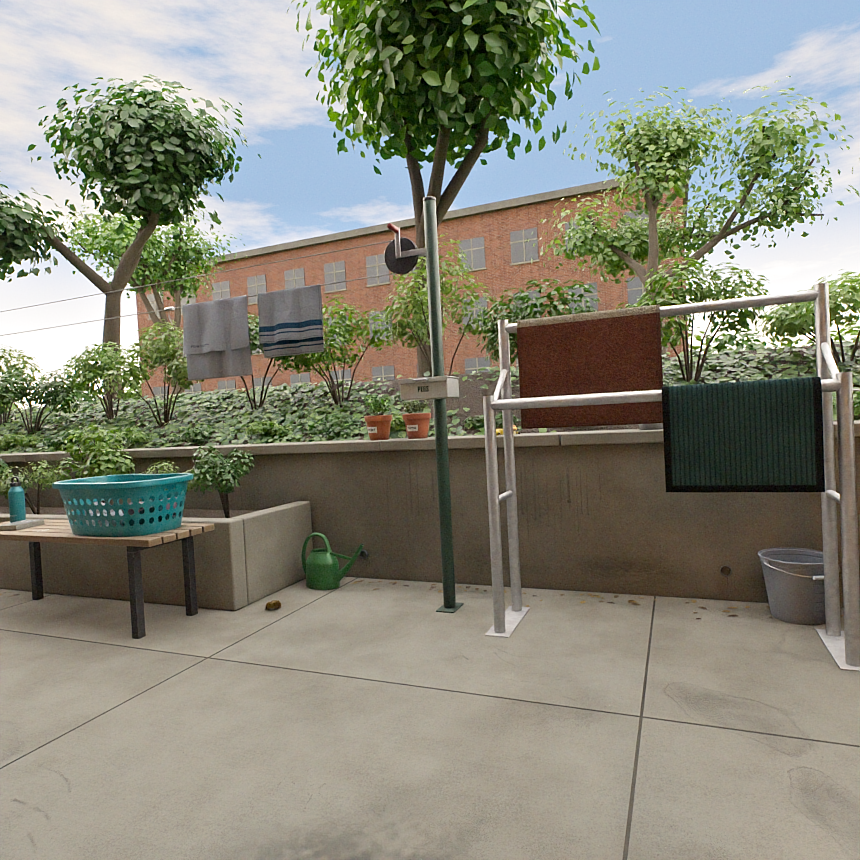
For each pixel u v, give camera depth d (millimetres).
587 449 2931
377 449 3348
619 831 1261
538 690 1924
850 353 3440
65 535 2754
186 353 3336
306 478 3567
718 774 1438
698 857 1177
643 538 2848
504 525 3109
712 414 2090
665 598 2789
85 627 2798
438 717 1783
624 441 2839
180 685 2102
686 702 1797
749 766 1464
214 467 3377
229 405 5052
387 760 1570
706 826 1263
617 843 1226
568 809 1339
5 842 1325
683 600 2747
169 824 1357
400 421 3797
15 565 3547
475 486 3161
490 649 2284
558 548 3006
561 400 2304
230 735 1740
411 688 1985
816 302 2215
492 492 2423
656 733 1634
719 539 2722
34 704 2010
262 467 3688
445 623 2601
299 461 3582
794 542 2608
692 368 3563
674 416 2138
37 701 2031
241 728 1777
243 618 2812
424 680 2041
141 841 1305
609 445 2890
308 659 2277
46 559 3439
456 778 1476
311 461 3549
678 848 1204
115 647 2513
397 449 3300
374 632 2534
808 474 1990
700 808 1320
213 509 3851
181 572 3047
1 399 5365
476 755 1572
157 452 3983
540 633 2425
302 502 3515
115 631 2718
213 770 1565
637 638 2319
